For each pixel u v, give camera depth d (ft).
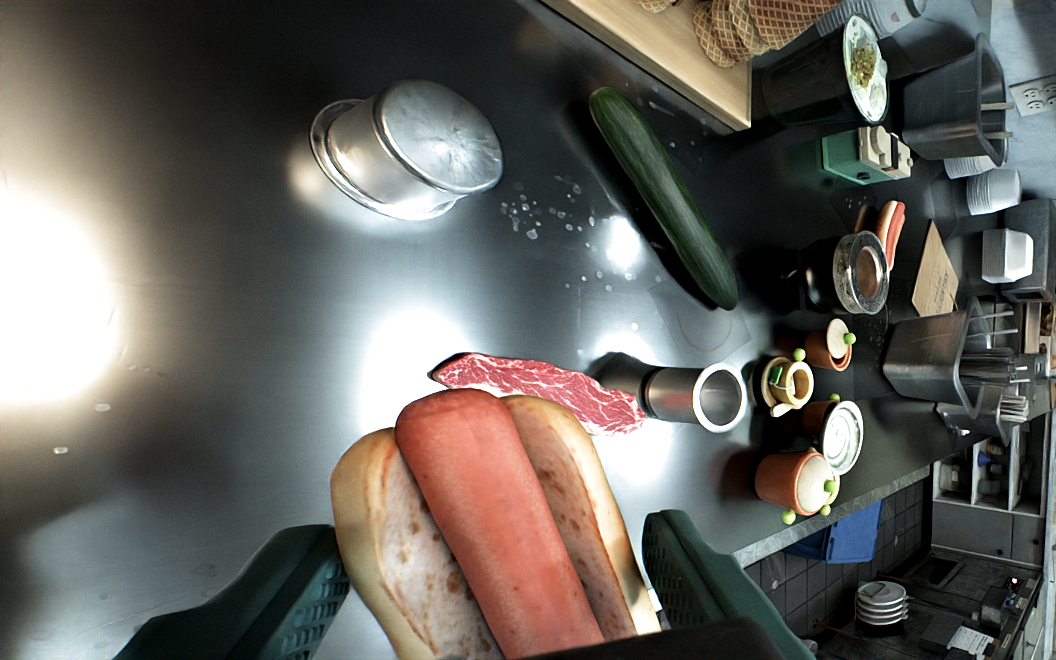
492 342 1.050
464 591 0.361
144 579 0.693
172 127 0.689
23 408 0.609
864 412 2.553
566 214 1.168
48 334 0.620
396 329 0.912
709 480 1.627
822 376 2.184
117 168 0.654
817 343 1.993
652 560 0.442
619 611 0.409
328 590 0.301
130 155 0.662
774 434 1.912
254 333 0.765
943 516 11.021
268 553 0.292
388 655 0.932
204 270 0.720
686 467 1.538
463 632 0.354
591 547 0.392
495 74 1.024
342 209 0.841
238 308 0.750
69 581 0.643
